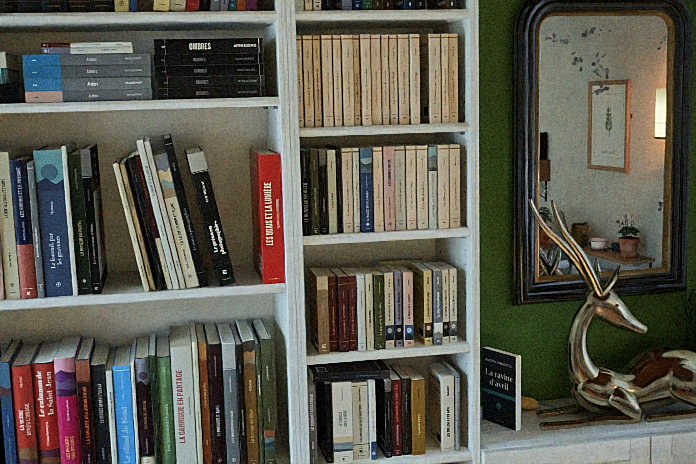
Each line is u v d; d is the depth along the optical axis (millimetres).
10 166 1813
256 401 1985
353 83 1932
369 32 2159
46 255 1850
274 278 1937
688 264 2412
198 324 2110
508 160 2278
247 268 2123
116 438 1954
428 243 2258
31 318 2103
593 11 2223
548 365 2376
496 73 2242
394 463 2035
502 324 2336
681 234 2354
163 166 1870
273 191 1911
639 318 2407
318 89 1915
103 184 2092
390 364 2283
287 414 2039
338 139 2180
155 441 1950
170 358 2051
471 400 2052
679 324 2432
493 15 2220
